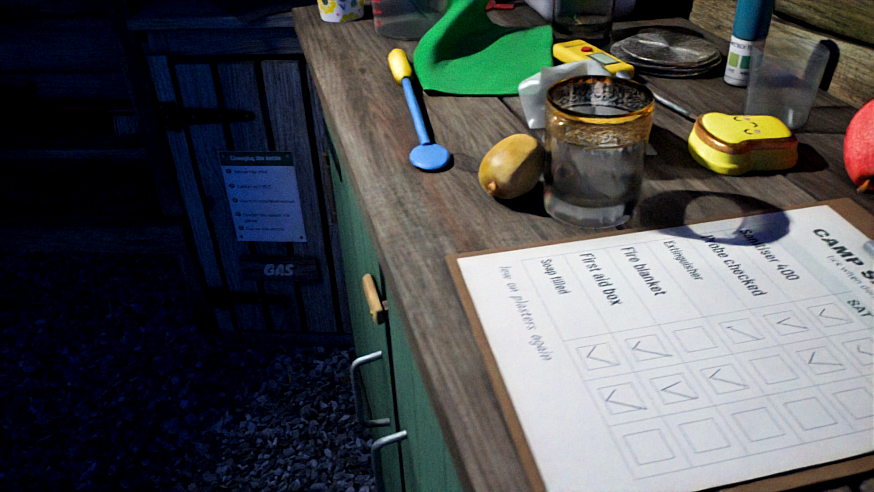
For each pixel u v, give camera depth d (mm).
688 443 350
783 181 570
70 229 1540
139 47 1341
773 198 549
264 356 1677
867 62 679
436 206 557
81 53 1812
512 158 531
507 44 826
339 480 1376
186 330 1762
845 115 672
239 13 1250
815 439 348
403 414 764
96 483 1395
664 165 599
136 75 1372
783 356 398
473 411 380
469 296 456
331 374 1618
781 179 573
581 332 421
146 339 1774
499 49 819
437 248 509
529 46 827
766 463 338
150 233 1528
